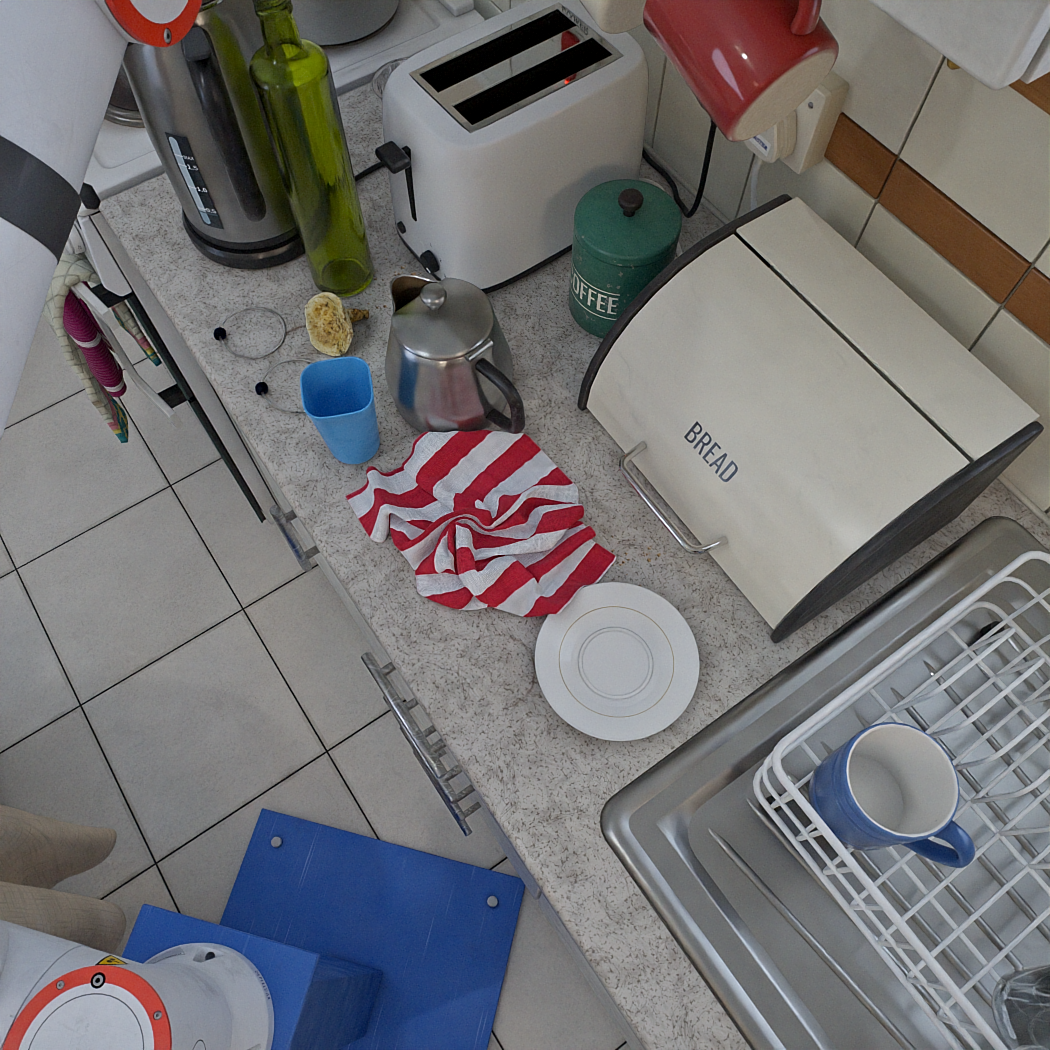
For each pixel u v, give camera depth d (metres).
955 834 0.602
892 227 0.802
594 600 0.776
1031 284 0.712
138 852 1.573
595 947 0.667
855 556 0.680
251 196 0.812
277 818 1.587
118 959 0.658
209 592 1.797
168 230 0.993
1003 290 0.737
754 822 0.711
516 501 0.804
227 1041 0.703
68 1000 0.602
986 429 0.681
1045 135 0.638
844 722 0.748
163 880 1.553
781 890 0.689
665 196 0.843
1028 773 0.729
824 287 0.745
